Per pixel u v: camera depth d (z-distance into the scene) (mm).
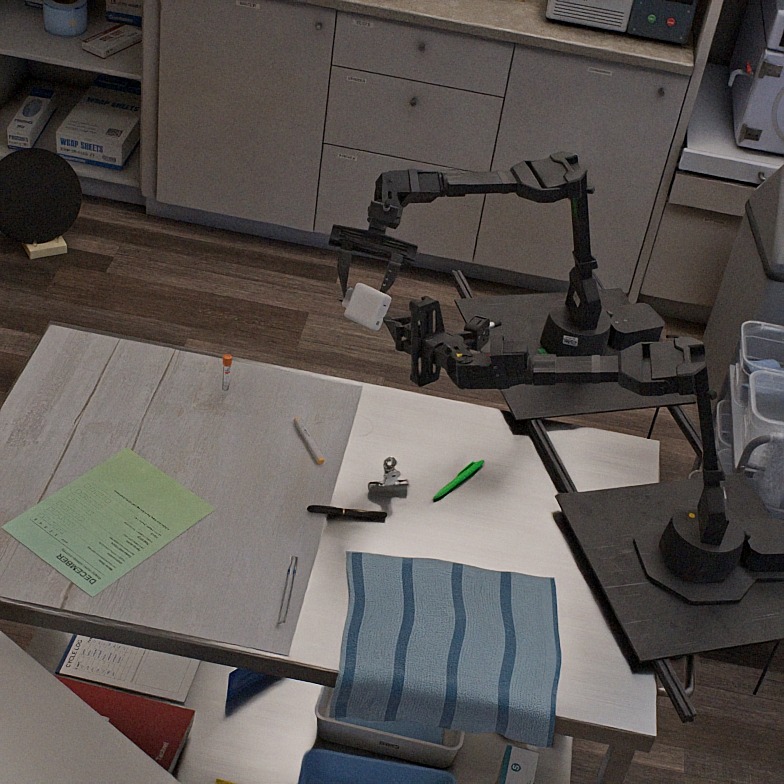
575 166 2548
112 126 4632
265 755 2856
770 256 3727
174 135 4371
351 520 2412
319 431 2575
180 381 2632
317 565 2322
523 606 2306
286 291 4424
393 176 2426
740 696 3397
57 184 4371
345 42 4090
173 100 4295
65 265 4379
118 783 1844
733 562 2349
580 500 2486
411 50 4074
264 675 3005
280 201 4462
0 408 2514
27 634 3263
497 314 2884
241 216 4520
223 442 2519
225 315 4289
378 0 4009
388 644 2208
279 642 2186
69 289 4288
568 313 2776
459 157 4267
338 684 2158
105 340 2696
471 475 2539
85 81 4999
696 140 4156
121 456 2455
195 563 2289
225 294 4370
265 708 2945
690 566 2340
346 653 2181
